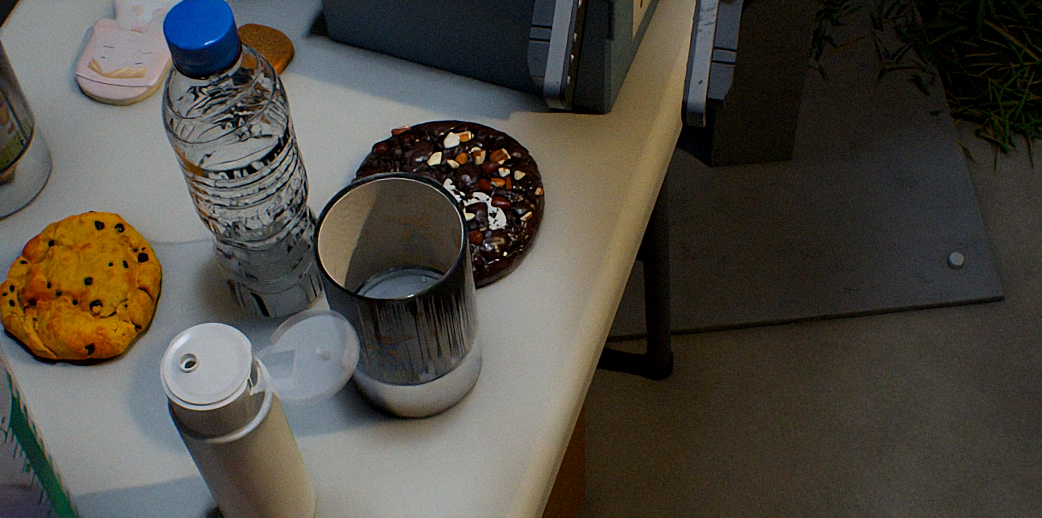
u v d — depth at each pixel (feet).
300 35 3.171
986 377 5.364
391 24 3.035
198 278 2.852
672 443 5.288
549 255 2.845
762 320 5.494
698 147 5.928
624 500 5.179
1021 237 5.684
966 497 5.114
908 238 5.656
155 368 2.749
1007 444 5.214
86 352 2.715
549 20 1.480
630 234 2.882
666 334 5.153
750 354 5.466
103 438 2.674
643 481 5.214
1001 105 5.955
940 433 5.253
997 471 5.160
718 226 5.723
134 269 2.795
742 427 5.308
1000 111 5.956
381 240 2.604
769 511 5.129
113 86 3.084
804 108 6.012
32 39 3.210
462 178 2.864
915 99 6.016
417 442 2.647
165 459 2.647
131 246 2.837
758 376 5.415
